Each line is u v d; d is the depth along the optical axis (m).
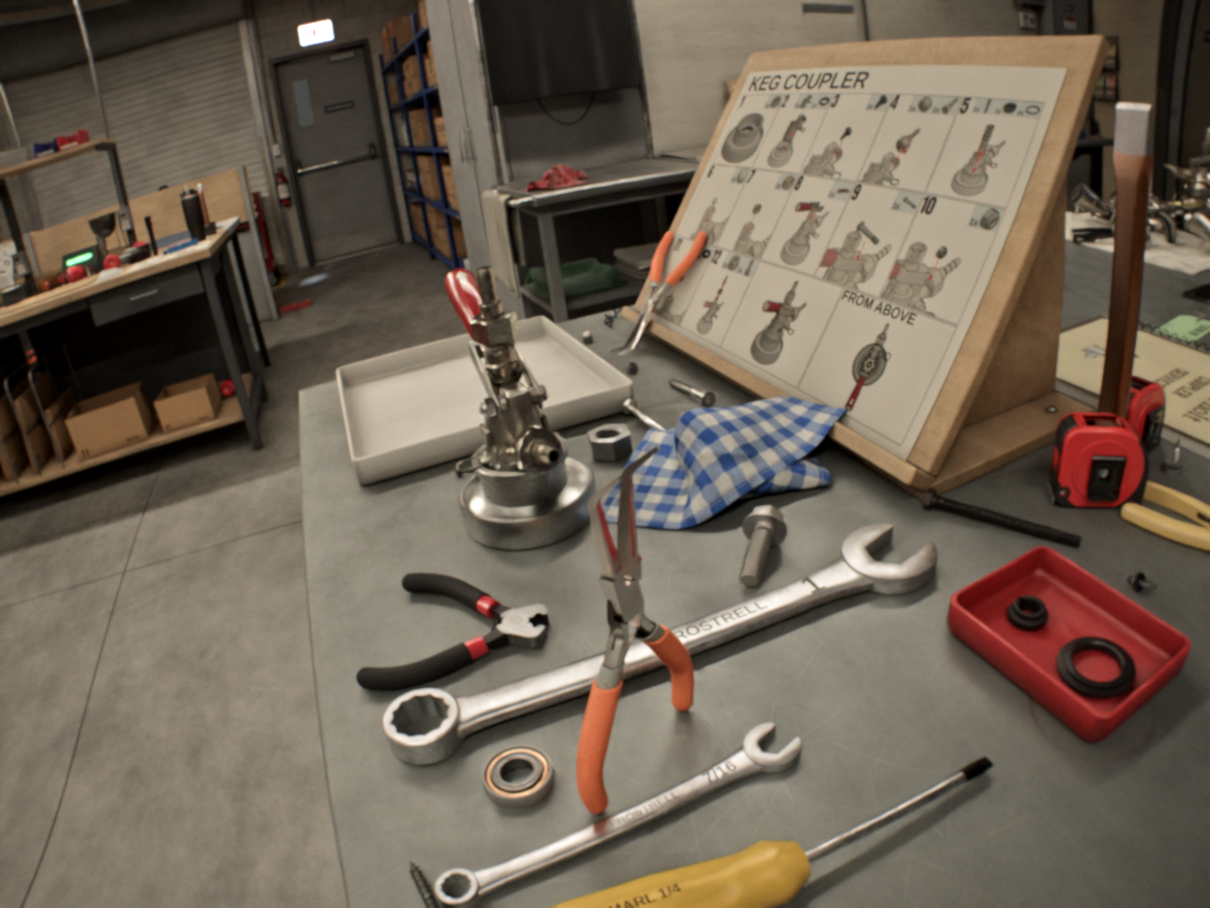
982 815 0.247
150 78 5.833
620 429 0.574
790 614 0.374
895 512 0.452
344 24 6.405
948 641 0.342
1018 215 0.426
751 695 0.334
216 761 1.461
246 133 6.411
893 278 0.513
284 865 1.205
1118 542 0.380
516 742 0.326
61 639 1.910
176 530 2.484
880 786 0.273
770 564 0.424
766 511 0.432
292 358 4.252
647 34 2.763
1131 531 0.386
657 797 0.283
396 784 0.308
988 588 0.354
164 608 2.035
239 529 2.440
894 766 0.281
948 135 0.494
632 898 0.217
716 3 2.808
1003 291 0.426
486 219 2.618
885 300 0.515
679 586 0.418
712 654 0.364
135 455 3.221
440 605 0.428
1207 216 0.890
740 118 0.755
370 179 7.243
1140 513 0.384
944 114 0.501
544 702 0.338
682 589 0.415
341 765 0.320
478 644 0.378
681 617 0.393
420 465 0.587
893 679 0.327
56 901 1.111
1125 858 0.212
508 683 0.348
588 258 2.890
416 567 0.467
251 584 2.119
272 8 6.067
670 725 0.325
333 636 0.411
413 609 0.427
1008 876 0.219
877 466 0.469
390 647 0.397
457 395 0.722
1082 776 0.249
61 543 2.488
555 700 0.340
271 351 4.478
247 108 6.329
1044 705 0.285
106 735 1.532
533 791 0.291
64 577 2.249
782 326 0.608
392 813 0.292
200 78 6.037
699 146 3.026
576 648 0.381
